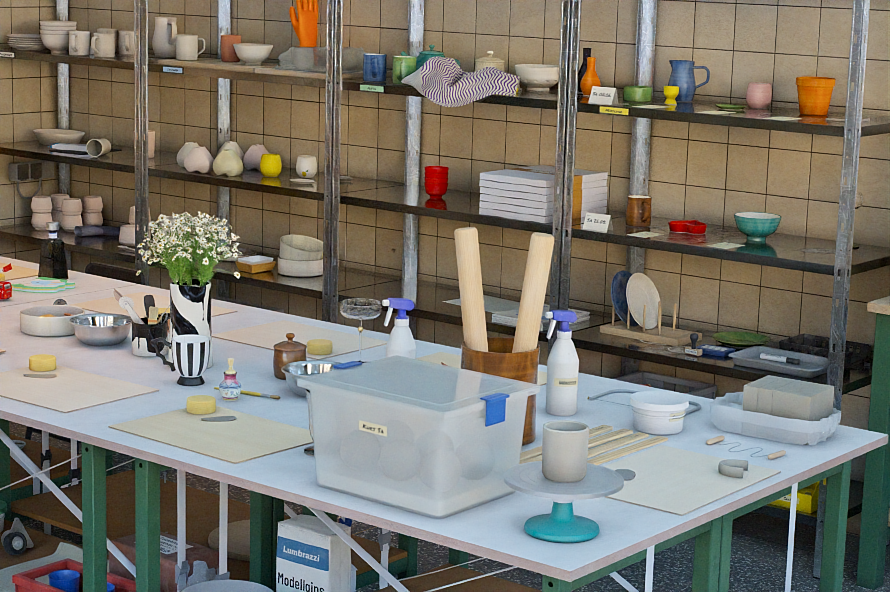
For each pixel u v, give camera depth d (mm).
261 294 7436
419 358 4708
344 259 7120
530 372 3895
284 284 6706
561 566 3162
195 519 5163
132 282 6203
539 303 3878
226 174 6961
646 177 6181
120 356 4653
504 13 6479
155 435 3908
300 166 6906
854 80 5171
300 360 4444
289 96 7191
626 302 6030
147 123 7056
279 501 4507
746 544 5761
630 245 5728
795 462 3854
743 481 3690
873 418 5302
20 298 5358
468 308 3922
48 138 7734
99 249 7338
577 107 5784
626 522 3416
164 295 5464
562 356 4159
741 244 5630
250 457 3761
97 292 5481
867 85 5642
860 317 5760
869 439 4055
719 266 6060
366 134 6963
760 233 5684
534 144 6471
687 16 6011
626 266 6280
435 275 6840
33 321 4848
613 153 6266
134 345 4657
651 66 6111
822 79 5507
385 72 6401
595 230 5829
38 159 7503
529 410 3911
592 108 5748
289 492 3551
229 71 6740
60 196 7843
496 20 6505
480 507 3483
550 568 3169
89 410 4114
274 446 3849
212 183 6875
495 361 3860
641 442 3954
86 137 7991
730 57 5931
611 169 6280
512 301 6499
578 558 3206
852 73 5172
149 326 4634
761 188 5922
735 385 6081
